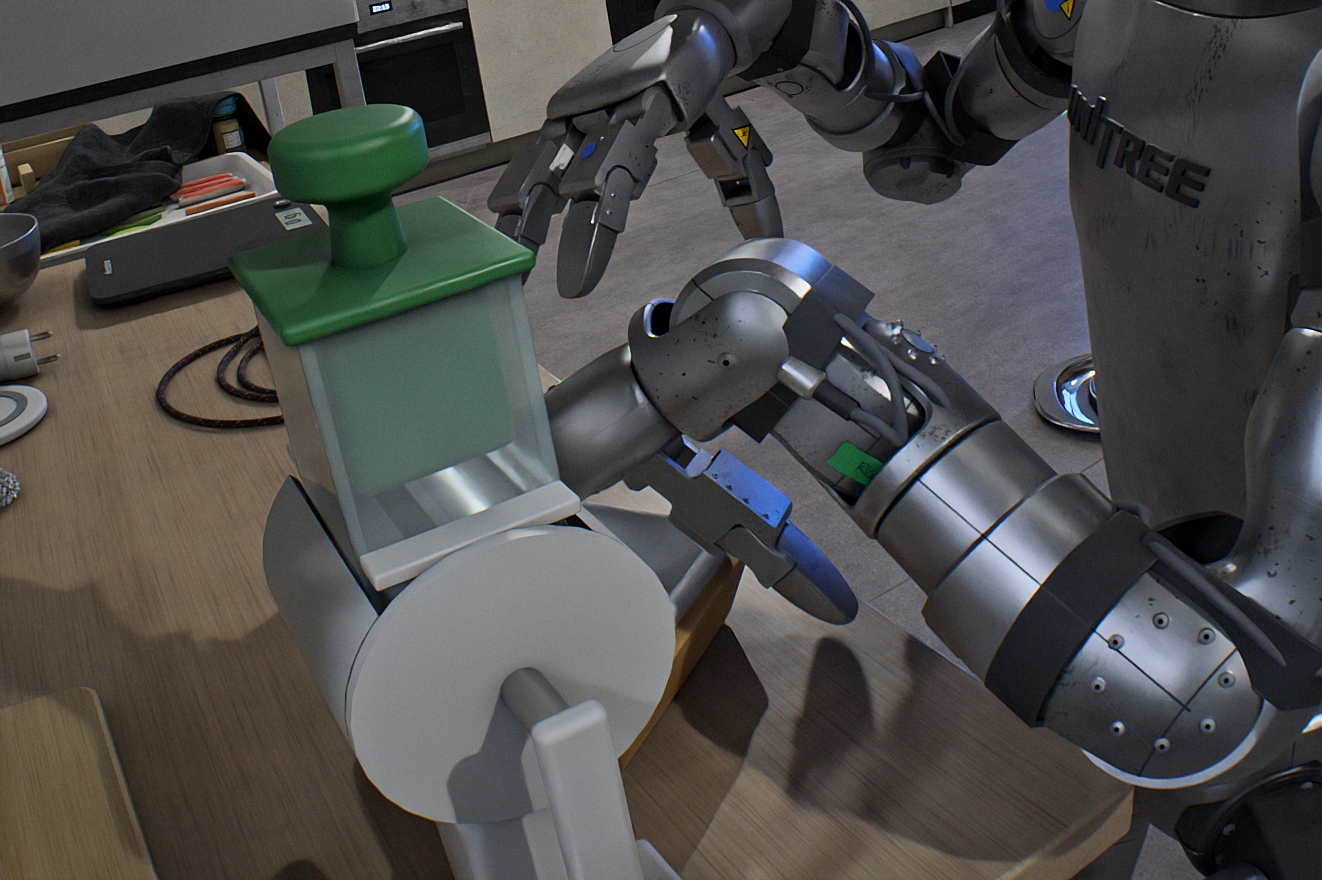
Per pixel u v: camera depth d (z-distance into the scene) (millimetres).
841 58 657
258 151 1731
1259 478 309
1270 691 276
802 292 391
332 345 269
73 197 1493
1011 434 367
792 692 436
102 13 1983
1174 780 284
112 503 659
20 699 480
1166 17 457
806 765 395
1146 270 446
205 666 500
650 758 413
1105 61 499
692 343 398
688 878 350
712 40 587
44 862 362
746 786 390
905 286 2755
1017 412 2116
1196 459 436
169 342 895
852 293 405
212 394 794
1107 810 343
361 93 2217
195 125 1625
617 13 4378
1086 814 340
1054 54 605
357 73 2211
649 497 599
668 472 419
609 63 588
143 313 963
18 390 811
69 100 1973
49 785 405
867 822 361
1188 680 286
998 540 332
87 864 362
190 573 579
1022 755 375
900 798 368
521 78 4227
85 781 408
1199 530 343
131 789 419
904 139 720
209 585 567
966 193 3257
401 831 389
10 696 482
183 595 560
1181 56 436
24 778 409
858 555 1798
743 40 611
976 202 3178
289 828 395
